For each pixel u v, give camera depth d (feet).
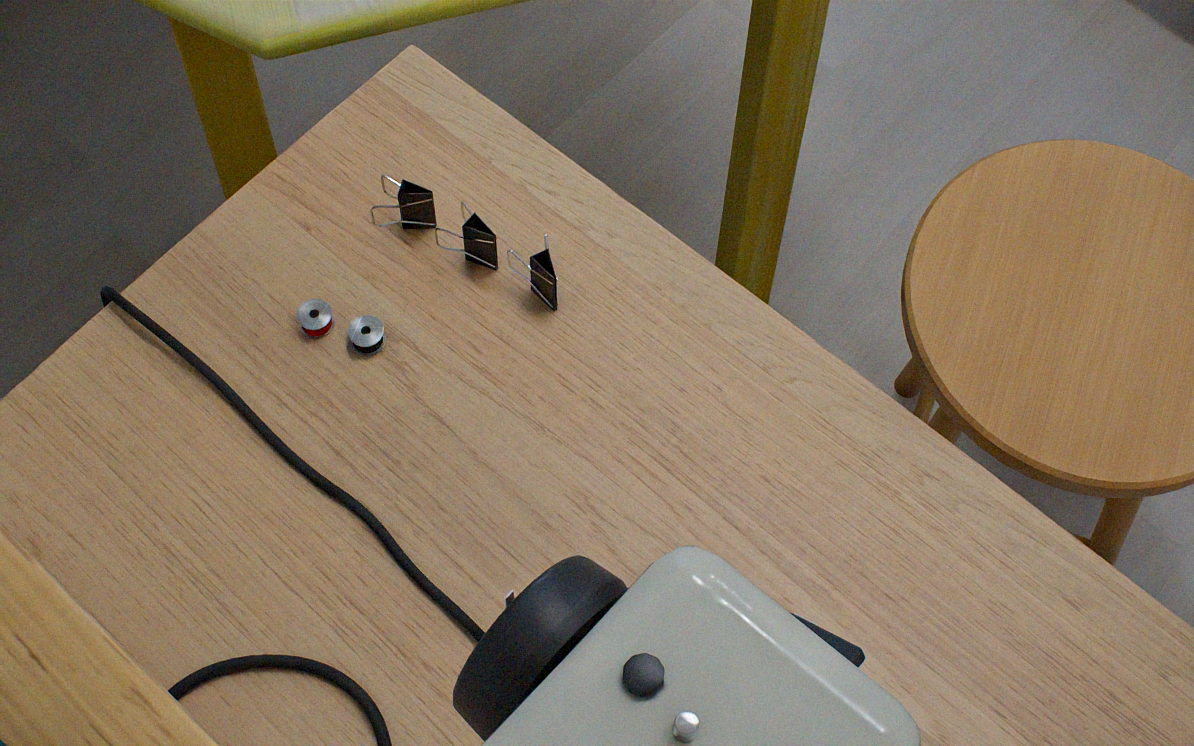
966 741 2.677
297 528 2.851
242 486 2.888
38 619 0.887
